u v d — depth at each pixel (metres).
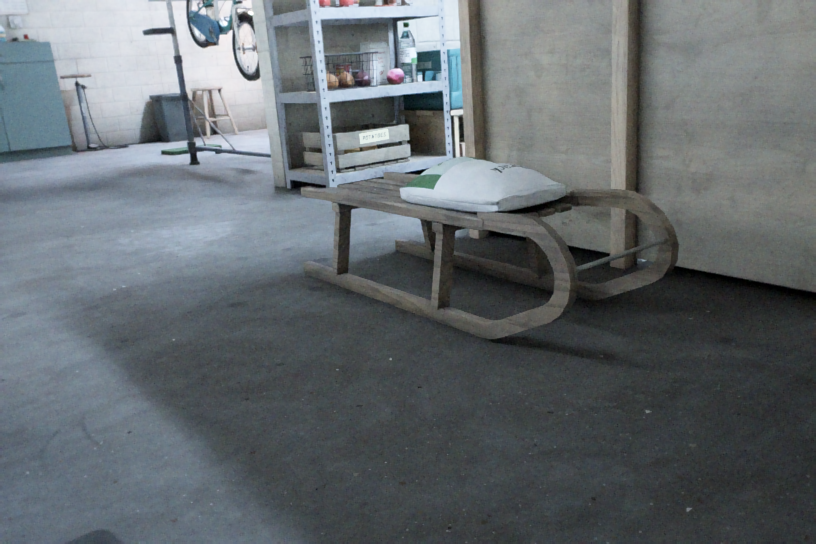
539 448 1.029
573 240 1.989
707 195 1.645
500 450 1.031
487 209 1.440
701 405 1.117
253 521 0.911
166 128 6.467
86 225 2.924
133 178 4.249
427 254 2.046
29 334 1.672
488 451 1.031
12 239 2.754
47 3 6.003
